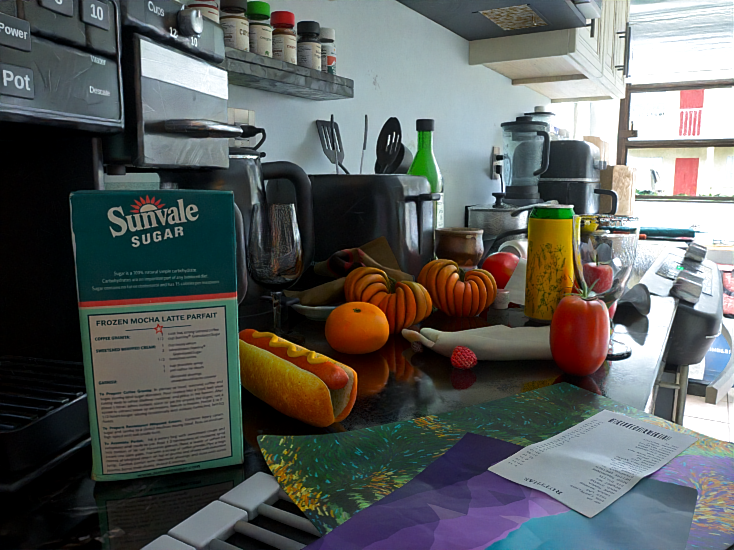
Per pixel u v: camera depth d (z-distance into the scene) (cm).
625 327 70.8
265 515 30.5
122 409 33.1
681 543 27.9
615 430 41.2
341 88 106.7
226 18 85.3
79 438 36.9
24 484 32.2
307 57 101.0
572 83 222.5
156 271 32.7
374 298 67.5
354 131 127.2
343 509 30.3
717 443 38.9
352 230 81.4
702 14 309.7
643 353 60.0
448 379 52.4
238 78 88.6
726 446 38.4
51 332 44.2
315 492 32.2
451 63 168.2
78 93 35.3
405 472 35.4
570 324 50.9
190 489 33.6
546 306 71.4
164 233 32.6
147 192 32.0
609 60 213.7
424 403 46.8
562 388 49.9
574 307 50.9
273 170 74.2
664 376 92.3
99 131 38.0
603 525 29.5
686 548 27.6
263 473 33.9
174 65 44.7
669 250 143.9
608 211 208.4
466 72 178.4
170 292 33.1
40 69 32.2
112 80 38.4
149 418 33.6
